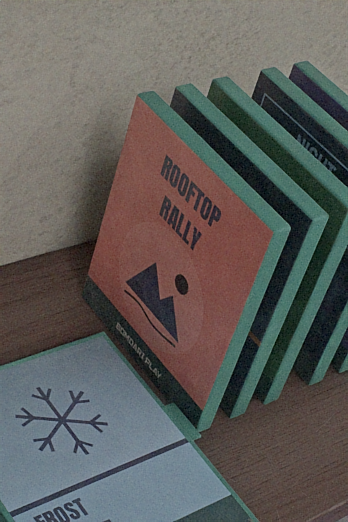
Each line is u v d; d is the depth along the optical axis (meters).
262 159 0.697
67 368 0.750
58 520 0.662
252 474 0.742
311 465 0.760
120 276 0.778
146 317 0.765
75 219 0.852
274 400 0.794
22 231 0.825
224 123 0.715
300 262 0.688
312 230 0.671
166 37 0.783
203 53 0.816
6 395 0.720
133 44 0.768
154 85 0.807
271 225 0.651
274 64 0.874
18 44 0.707
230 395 0.764
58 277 0.833
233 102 0.740
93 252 0.862
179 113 0.736
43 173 0.798
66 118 0.775
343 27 0.896
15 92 0.732
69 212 0.843
